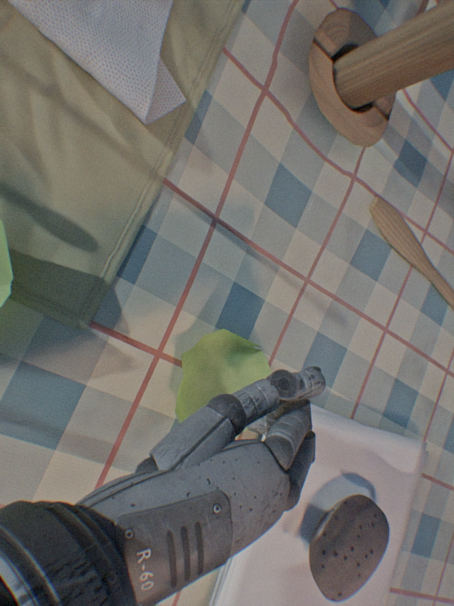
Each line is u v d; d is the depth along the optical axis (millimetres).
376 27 344
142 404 261
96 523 139
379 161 353
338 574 284
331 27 321
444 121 393
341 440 324
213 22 271
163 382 267
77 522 134
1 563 118
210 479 162
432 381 403
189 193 270
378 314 361
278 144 302
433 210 391
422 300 389
